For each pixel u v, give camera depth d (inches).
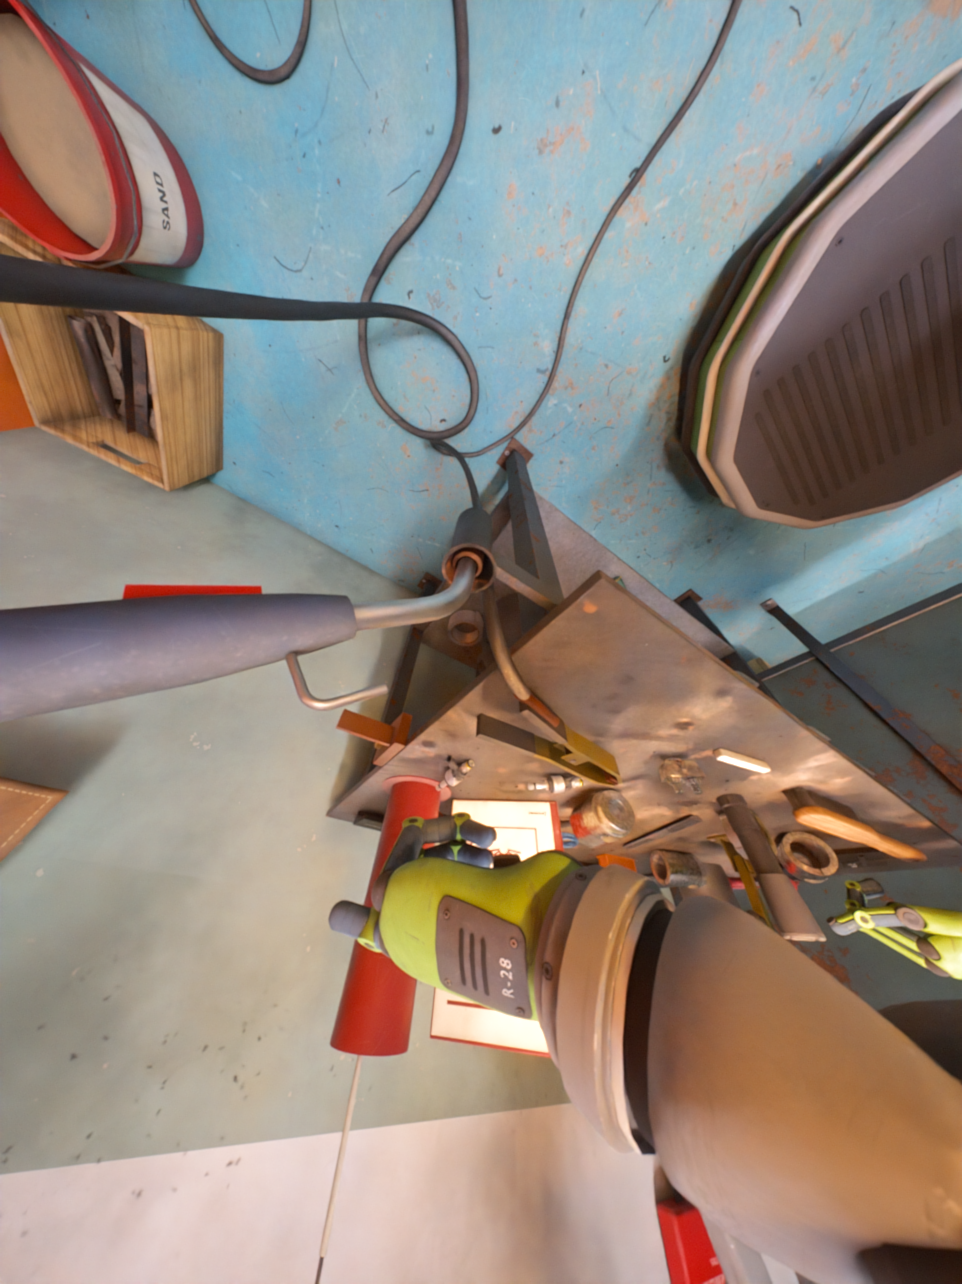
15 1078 13.00
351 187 22.94
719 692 10.02
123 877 17.53
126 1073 14.35
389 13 18.54
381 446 34.83
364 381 30.87
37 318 24.90
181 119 21.49
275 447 35.69
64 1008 14.43
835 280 18.06
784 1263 2.65
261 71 19.87
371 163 22.17
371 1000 11.33
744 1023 2.51
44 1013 14.11
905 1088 2.02
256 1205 14.22
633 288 25.38
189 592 4.69
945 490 33.87
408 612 6.24
